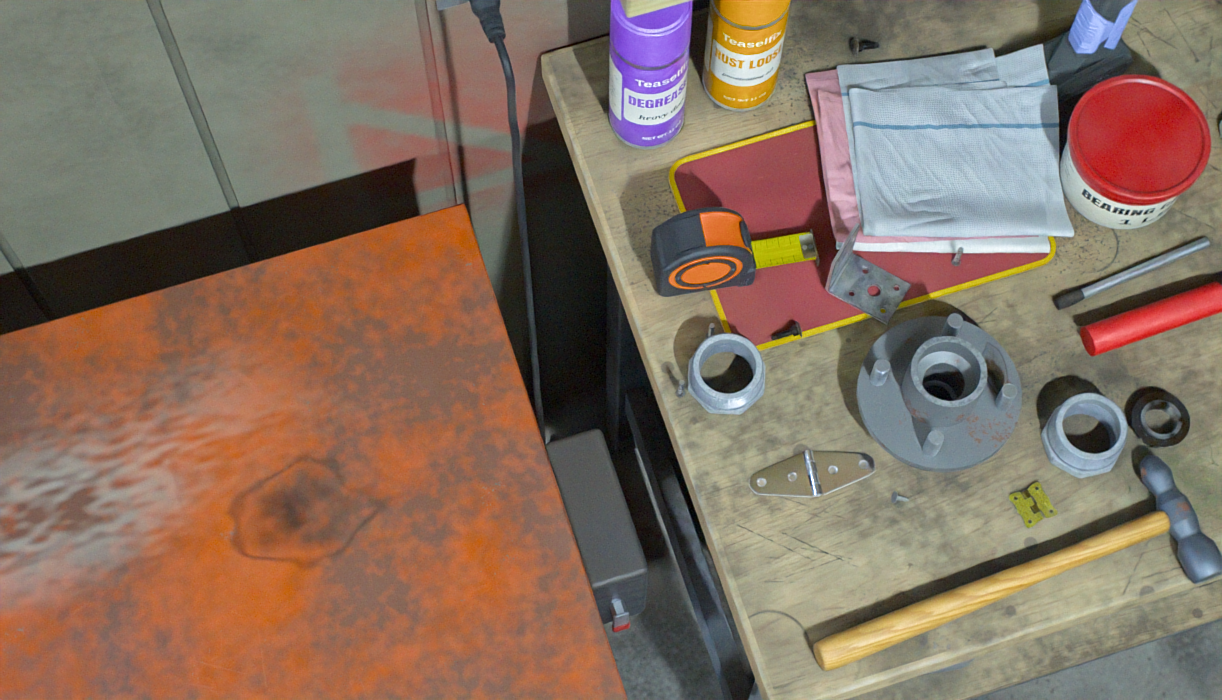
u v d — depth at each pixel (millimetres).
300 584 1633
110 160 1727
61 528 1650
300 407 1689
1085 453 1609
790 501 1631
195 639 1616
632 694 2480
